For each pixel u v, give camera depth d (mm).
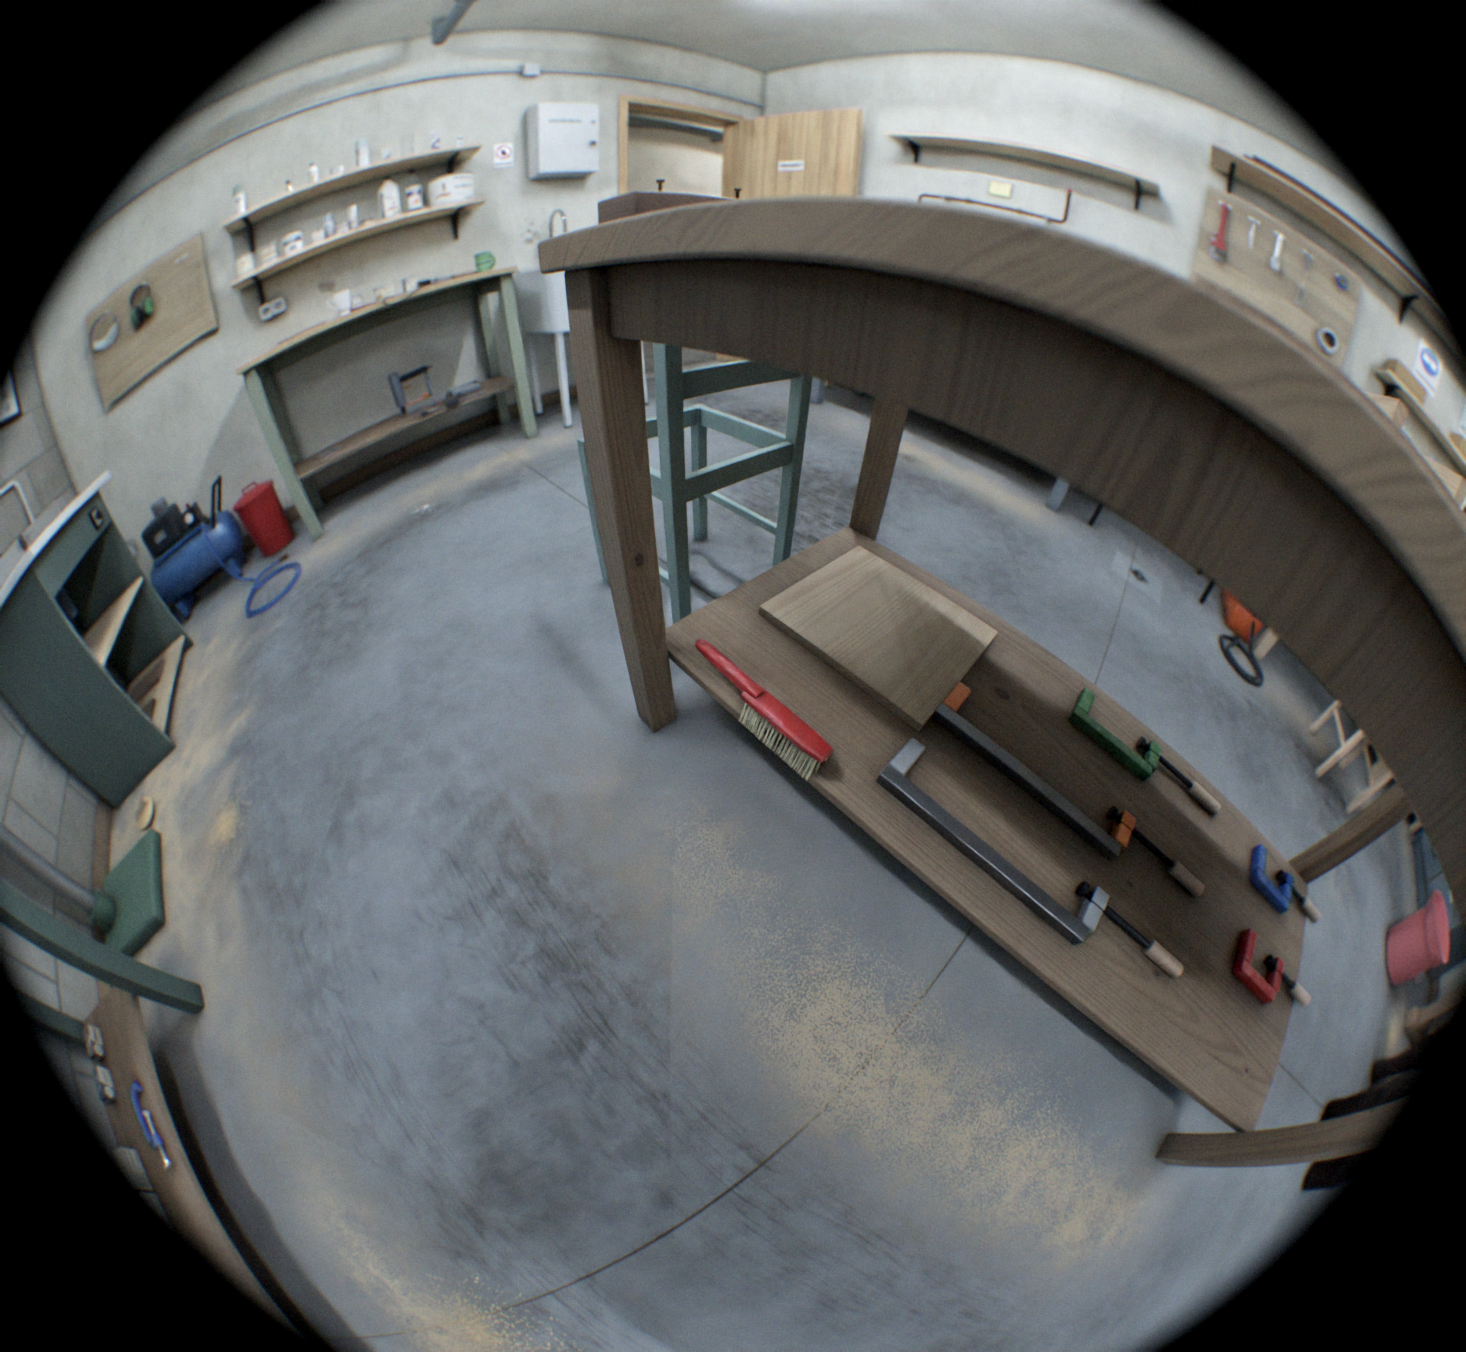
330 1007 490
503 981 600
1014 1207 326
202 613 1177
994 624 912
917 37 635
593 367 407
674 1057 551
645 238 236
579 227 1733
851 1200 387
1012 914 524
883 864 772
